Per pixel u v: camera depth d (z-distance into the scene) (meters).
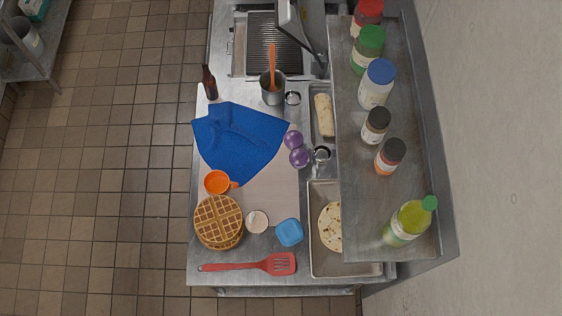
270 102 1.831
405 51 1.408
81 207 2.618
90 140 2.798
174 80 2.971
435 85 1.175
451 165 1.073
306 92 1.835
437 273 1.161
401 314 1.504
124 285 2.433
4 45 2.772
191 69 3.002
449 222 1.075
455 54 1.024
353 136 1.290
